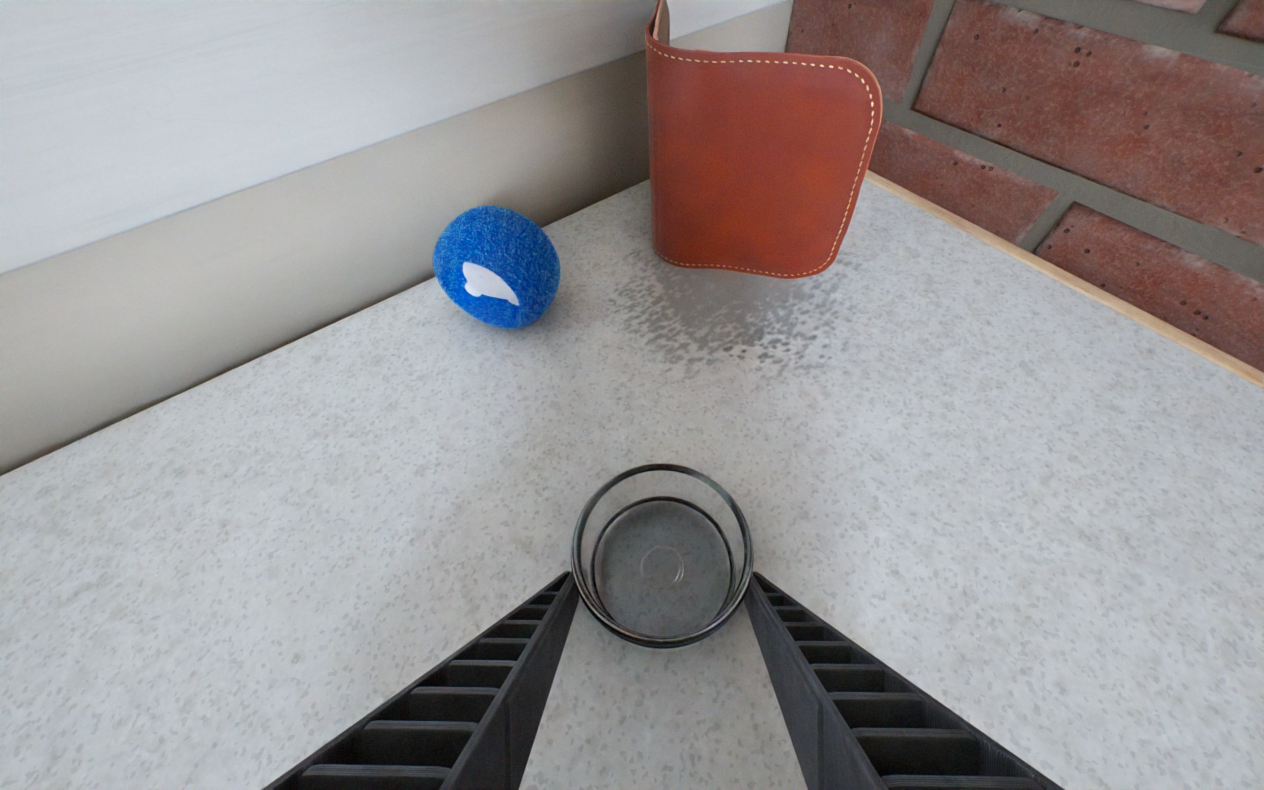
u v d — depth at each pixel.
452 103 0.243
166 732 0.158
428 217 0.276
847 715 0.089
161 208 0.203
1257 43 0.189
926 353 0.235
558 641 0.134
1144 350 0.231
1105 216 0.253
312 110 0.205
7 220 0.175
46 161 0.166
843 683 0.100
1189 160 0.218
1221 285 0.229
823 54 0.331
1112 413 0.211
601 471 0.206
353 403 0.232
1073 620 0.165
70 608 0.182
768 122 0.203
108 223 0.196
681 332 0.250
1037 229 0.282
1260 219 0.210
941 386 0.223
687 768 0.147
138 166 0.184
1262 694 0.151
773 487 0.198
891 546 0.182
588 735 0.152
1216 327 0.238
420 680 0.096
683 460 0.207
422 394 0.233
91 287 0.207
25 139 0.158
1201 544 0.178
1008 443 0.205
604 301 0.265
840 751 0.080
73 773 0.152
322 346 0.255
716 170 0.226
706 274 0.273
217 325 0.247
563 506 0.197
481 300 0.247
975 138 0.284
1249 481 0.191
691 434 0.214
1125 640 0.161
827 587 0.175
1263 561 0.174
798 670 0.101
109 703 0.163
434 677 0.099
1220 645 0.159
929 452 0.204
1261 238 0.212
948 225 0.291
